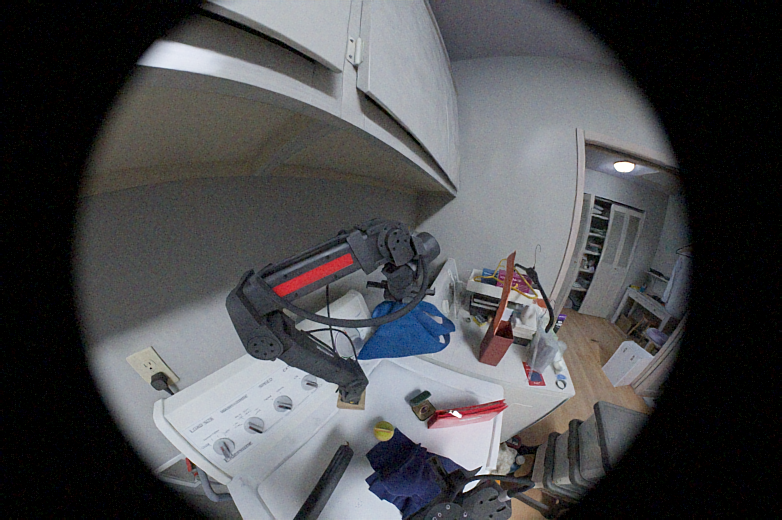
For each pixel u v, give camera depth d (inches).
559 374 10.89
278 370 11.14
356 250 8.11
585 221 42.19
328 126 5.23
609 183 29.68
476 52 17.13
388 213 32.30
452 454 7.29
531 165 24.47
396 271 10.54
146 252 3.98
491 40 11.92
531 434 17.29
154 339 4.06
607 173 28.60
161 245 4.99
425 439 9.23
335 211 20.29
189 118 2.33
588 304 51.45
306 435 9.06
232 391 7.20
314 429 9.86
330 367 9.79
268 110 4.29
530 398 11.42
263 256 13.13
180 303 6.44
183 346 6.20
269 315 7.53
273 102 2.89
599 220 48.21
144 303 3.76
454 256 43.24
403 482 5.08
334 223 20.60
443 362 18.46
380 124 6.72
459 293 36.08
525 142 23.26
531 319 16.98
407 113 7.30
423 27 6.47
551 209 24.55
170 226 5.44
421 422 11.06
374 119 6.24
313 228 17.87
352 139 9.25
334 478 4.61
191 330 7.08
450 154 20.56
